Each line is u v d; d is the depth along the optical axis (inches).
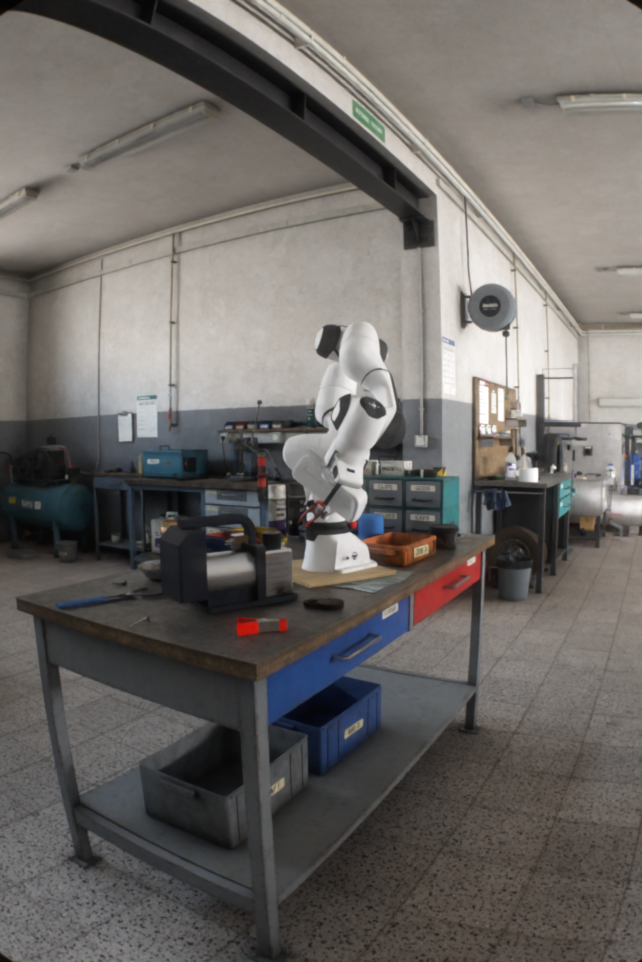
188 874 50.23
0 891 49.85
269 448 212.66
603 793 73.32
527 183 182.59
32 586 193.51
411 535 83.09
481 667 126.34
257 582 56.48
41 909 48.80
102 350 253.82
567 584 195.94
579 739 90.53
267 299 209.04
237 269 214.74
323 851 54.32
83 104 125.56
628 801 70.03
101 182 178.08
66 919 48.18
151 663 49.32
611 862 57.29
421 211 166.48
